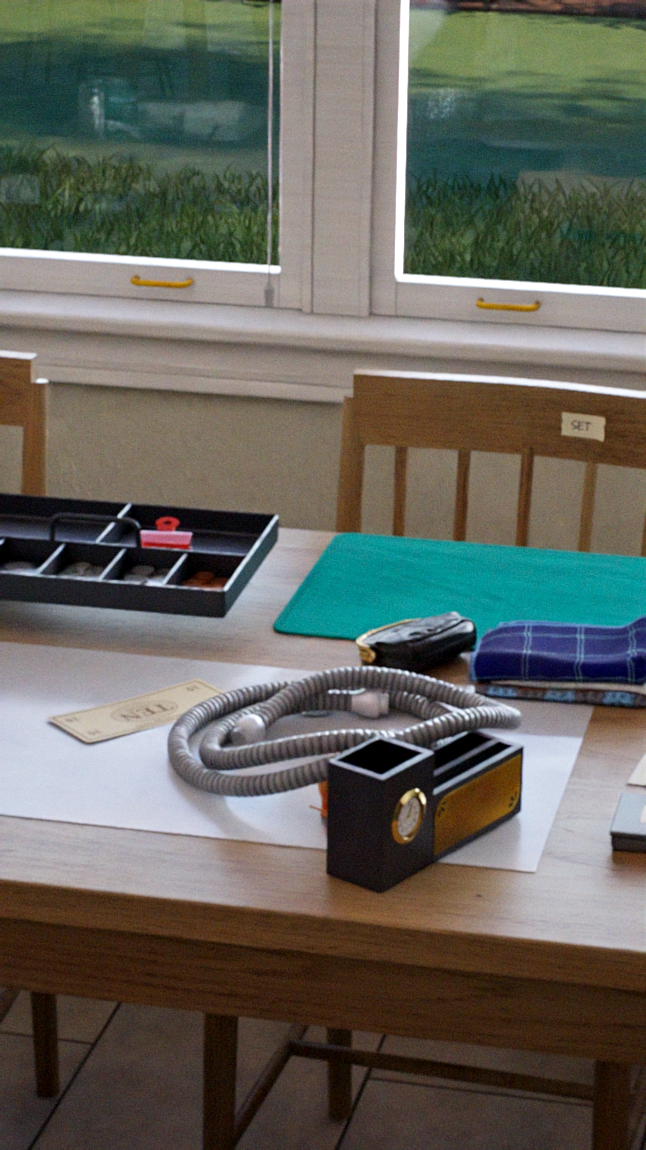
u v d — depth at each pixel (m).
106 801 2.204
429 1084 3.288
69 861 2.103
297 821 2.174
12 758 2.282
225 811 2.190
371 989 2.078
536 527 3.454
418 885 2.072
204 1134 2.747
